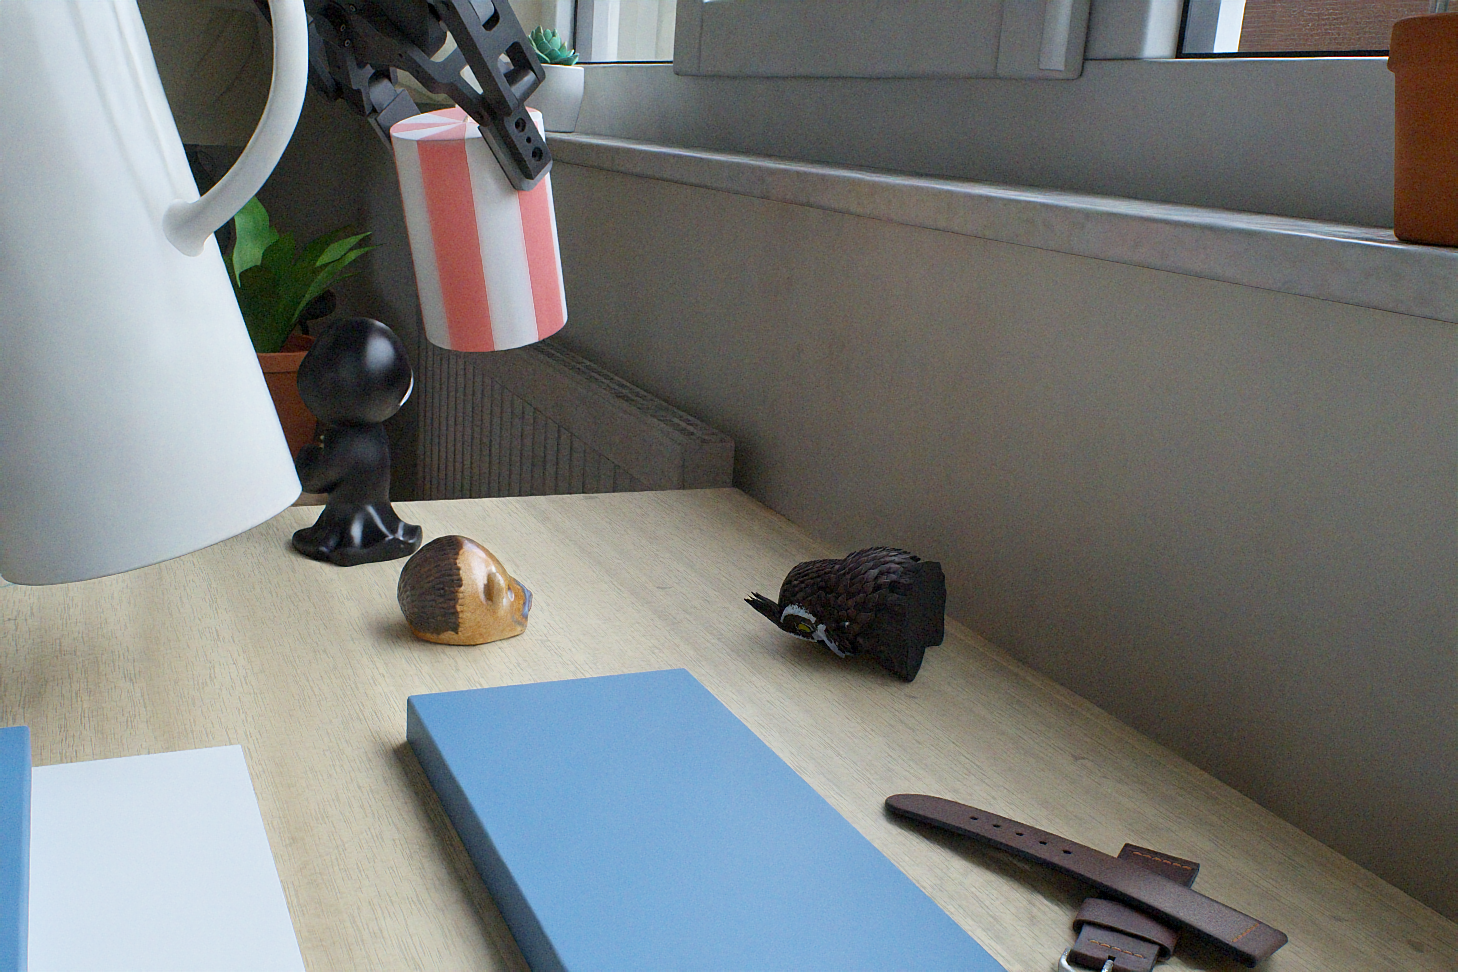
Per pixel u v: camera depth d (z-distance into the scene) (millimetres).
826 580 562
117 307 419
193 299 438
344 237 2254
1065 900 401
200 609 572
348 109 2206
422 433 1620
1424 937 396
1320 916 403
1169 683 627
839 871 376
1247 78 702
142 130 427
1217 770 603
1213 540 600
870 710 523
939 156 948
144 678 503
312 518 705
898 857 418
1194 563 610
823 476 906
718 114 1259
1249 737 586
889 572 551
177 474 433
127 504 428
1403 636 516
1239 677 589
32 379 415
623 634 580
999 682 560
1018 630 726
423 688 512
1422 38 480
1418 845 514
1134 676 648
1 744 400
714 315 1046
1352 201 649
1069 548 686
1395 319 513
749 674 548
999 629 741
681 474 944
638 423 1005
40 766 433
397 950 354
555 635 574
